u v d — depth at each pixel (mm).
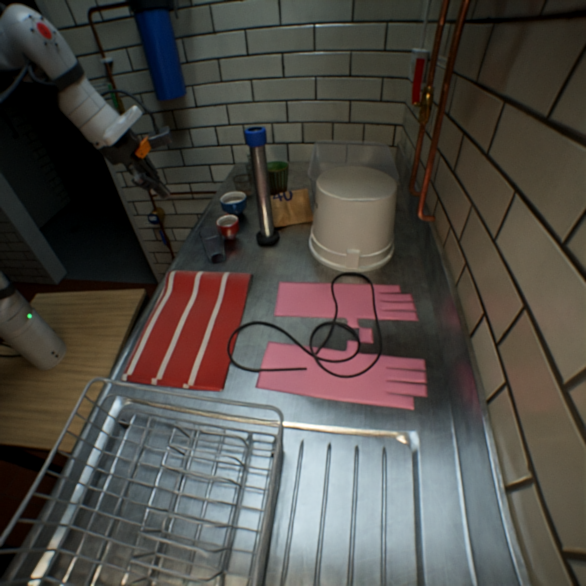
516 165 350
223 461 447
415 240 822
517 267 351
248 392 548
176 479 430
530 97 314
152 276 2182
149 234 1690
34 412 566
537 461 274
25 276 2205
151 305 715
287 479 446
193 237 898
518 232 350
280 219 885
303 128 1156
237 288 709
